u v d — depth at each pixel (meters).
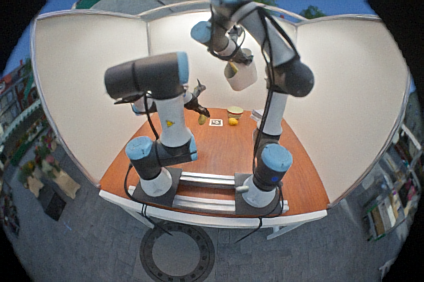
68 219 0.838
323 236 0.776
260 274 0.673
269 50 0.152
